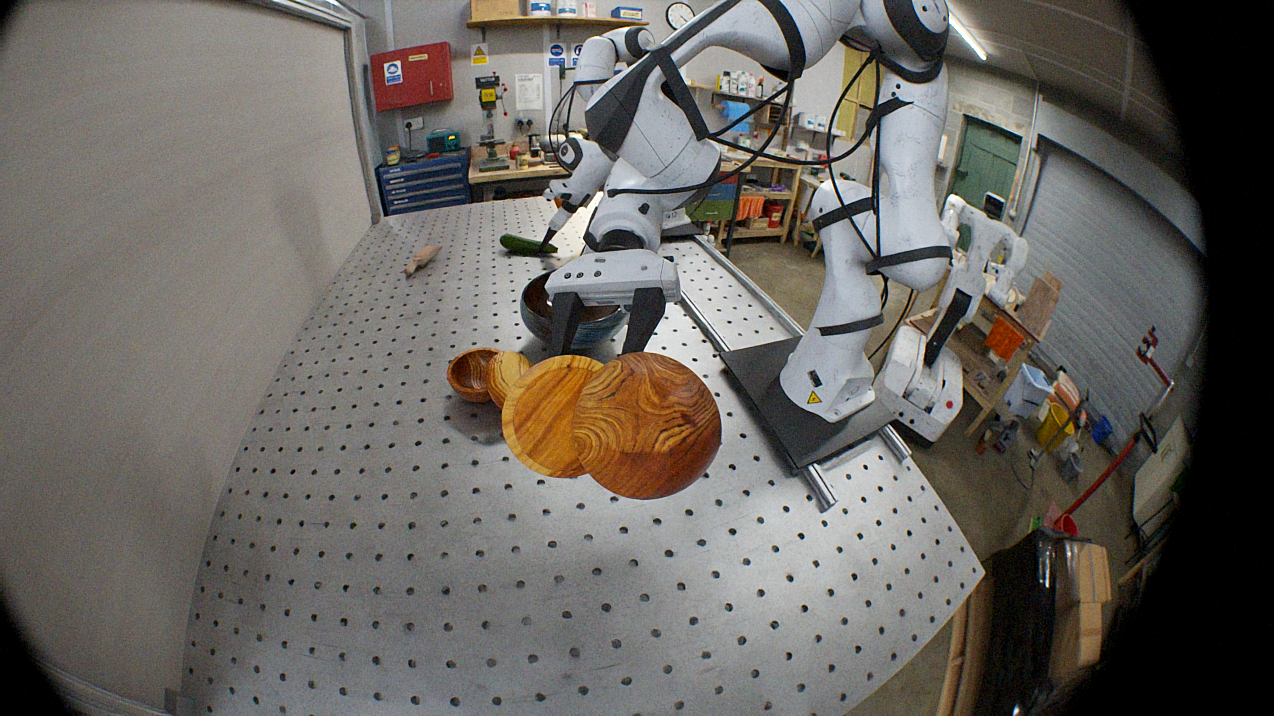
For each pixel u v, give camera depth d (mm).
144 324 308
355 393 655
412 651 290
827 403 532
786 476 486
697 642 303
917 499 388
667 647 303
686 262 1091
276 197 735
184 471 340
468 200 2509
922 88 260
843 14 244
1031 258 1579
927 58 221
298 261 856
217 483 414
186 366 402
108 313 230
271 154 692
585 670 286
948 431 1344
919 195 317
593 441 252
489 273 1051
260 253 671
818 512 423
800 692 213
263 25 520
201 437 406
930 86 251
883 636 232
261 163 652
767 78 2746
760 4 270
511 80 2432
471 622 333
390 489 488
